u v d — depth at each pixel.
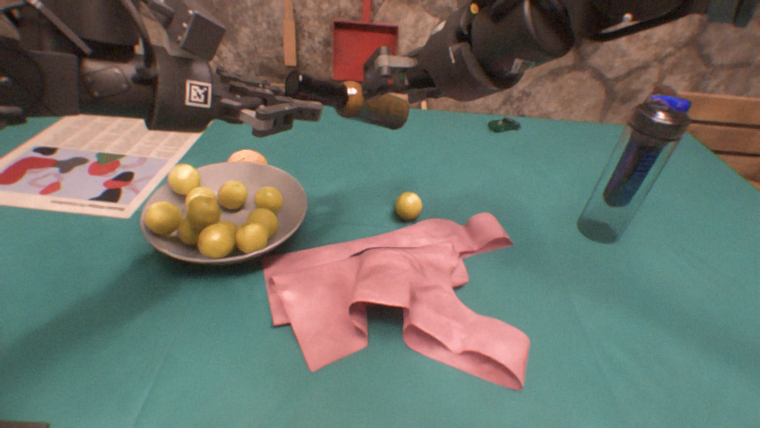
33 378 0.427
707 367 0.499
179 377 0.440
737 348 0.524
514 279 0.589
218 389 0.433
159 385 0.431
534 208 0.728
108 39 0.307
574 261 0.628
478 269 0.599
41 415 0.400
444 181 0.774
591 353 0.502
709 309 0.572
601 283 0.596
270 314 0.511
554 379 0.471
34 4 0.263
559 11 0.261
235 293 0.533
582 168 0.850
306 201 0.613
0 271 0.532
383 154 0.834
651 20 0.254
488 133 0.943
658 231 0.702
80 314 0.491
